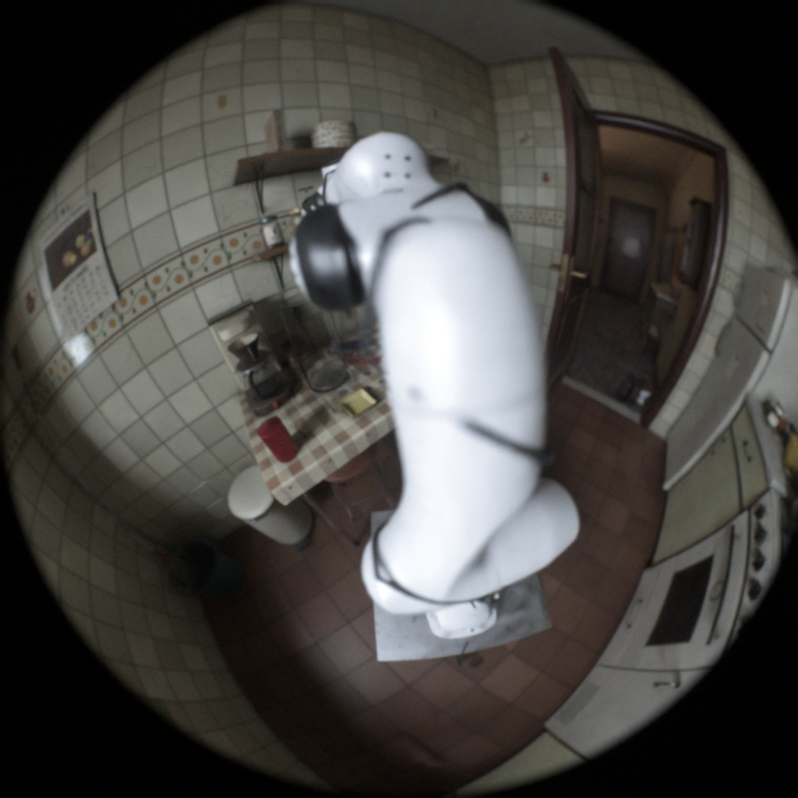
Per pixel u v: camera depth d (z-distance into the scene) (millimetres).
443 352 108
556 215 1112
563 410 1532
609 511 910
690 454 666
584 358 2003
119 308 355
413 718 318
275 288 756
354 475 836
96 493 357
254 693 307
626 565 653
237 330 532
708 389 653
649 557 621
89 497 314
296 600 770
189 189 358
